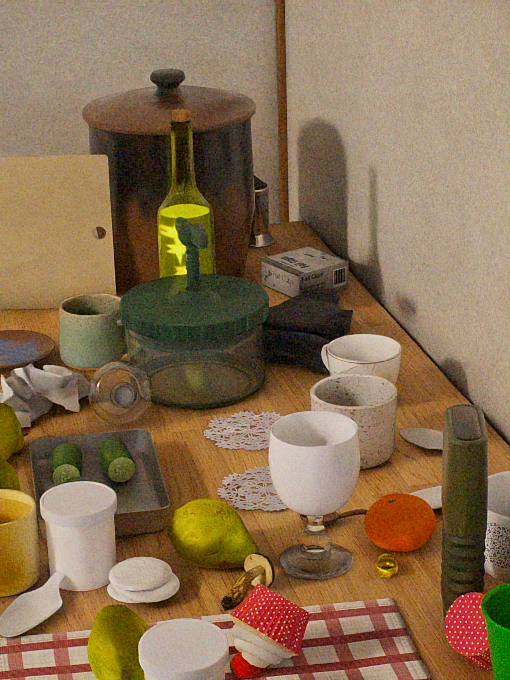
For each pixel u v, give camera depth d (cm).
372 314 228.6
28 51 261.2
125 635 141.9
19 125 265.0
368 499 178.4
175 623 139.8
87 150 269.1
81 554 160.6
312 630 154.0
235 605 159.1
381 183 227.9
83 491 163.4
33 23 259.8
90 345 210.9
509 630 134.3
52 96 264.6
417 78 208.4
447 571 150.5
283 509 176.8
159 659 135.4
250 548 164.0
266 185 254.4
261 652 145.9
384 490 180.2
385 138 223.9
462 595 147.2
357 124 235.7
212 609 158.5
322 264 235.4
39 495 179.8
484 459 145.6
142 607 159.2
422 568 164.6
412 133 212.7
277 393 204.8
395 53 215.7
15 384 197.0
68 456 181.6
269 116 274.4
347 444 158.3
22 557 160.5
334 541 170.1
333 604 158.1
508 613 141.3
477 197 192.7
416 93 209.4
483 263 193.2
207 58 268.4
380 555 167.2
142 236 230.4
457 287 202.8
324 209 257.9
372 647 151.0
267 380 208.6
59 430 196.5
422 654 150.4
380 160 227.1
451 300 205.5
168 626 139.4
